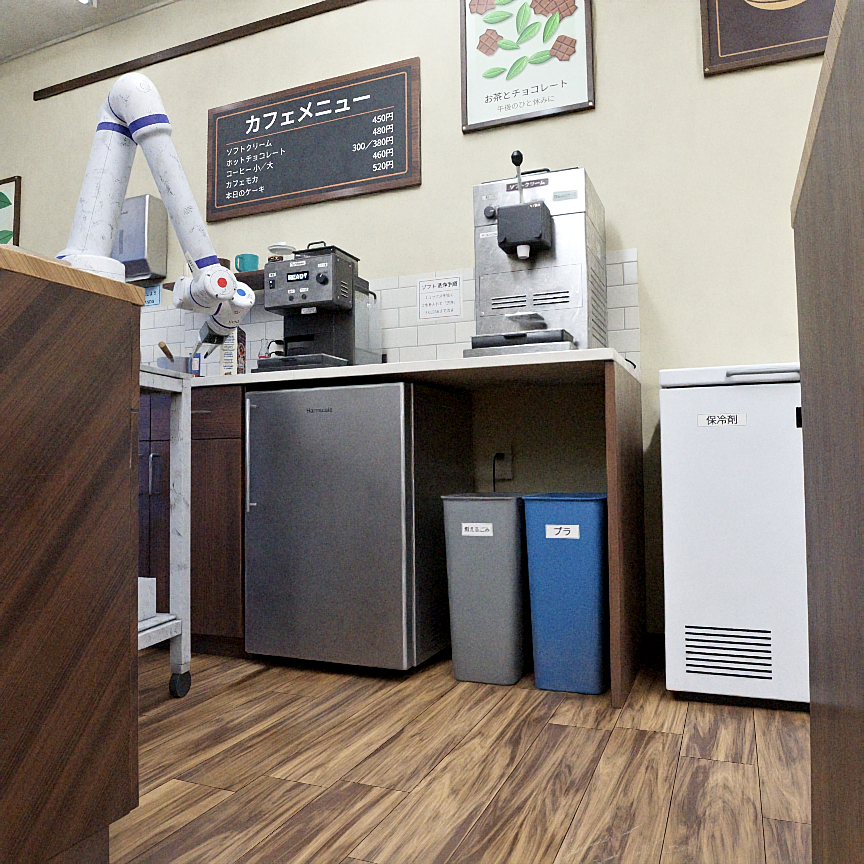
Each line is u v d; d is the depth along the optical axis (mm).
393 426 2024
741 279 2246
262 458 2190
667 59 2361
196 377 2297
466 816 1230
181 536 1891
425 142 2690
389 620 2003
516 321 2083
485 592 1987
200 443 2296
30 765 927
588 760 1458
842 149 442
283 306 2378
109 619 1059
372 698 1872
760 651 1728
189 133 3136
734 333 2247
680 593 1806
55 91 3461
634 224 2381
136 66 3259
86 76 3383
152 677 2066
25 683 926
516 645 1986
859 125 385
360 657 2033
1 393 910
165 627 1809
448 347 2606
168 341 3112
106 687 1049
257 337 2931
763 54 2232
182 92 3164
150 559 2356
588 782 1356
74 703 996
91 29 3390
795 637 1701
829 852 594
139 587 1809
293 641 2120
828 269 527
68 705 986
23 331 941
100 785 1030
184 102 3156
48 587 965
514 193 2127
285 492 2153
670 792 1306
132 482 1112
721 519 1777
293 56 2941
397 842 1145
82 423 1026
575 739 1572
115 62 3334
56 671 971
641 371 2353
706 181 2298
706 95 2308
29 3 3207
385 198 2745
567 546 1901
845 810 504
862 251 394
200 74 3129
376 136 2744
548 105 2497
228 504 2244
